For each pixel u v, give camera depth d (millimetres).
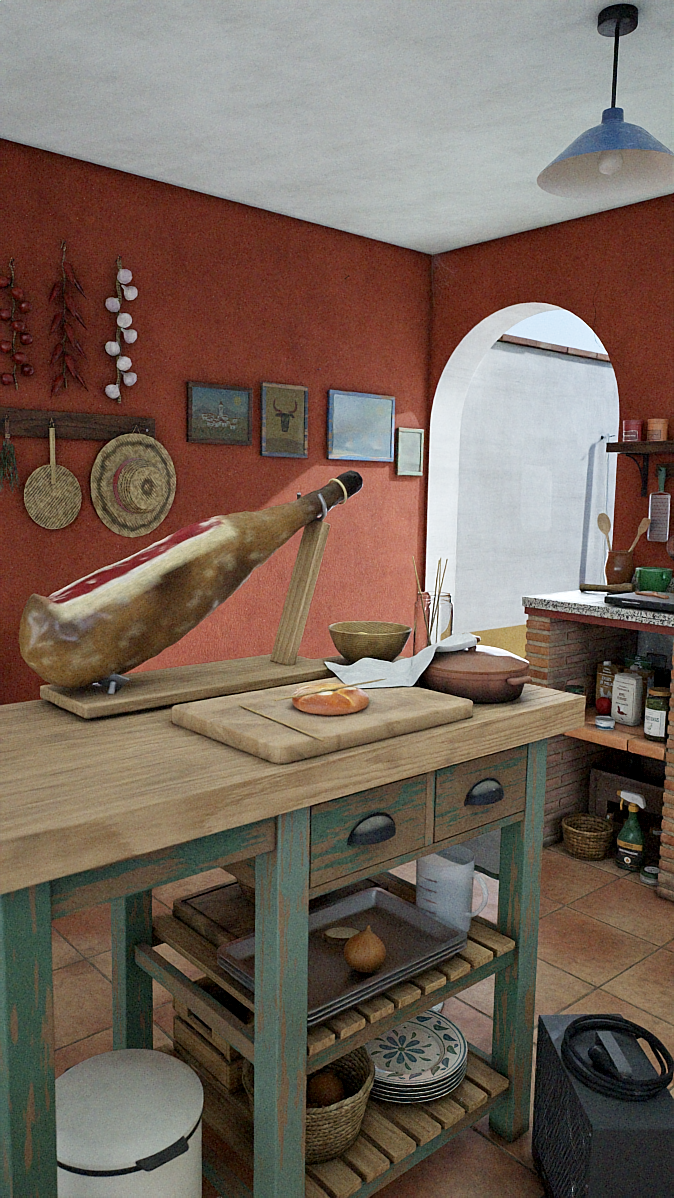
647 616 2779
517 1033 1725
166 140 2839
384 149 2883
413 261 4093
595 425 5192
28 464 3011
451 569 4459
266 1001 1325
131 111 2623
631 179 2187
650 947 2519
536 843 1701
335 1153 1513
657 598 2861
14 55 2291
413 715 1431
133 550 3304
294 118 2653
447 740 1450
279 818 1270
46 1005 1059
